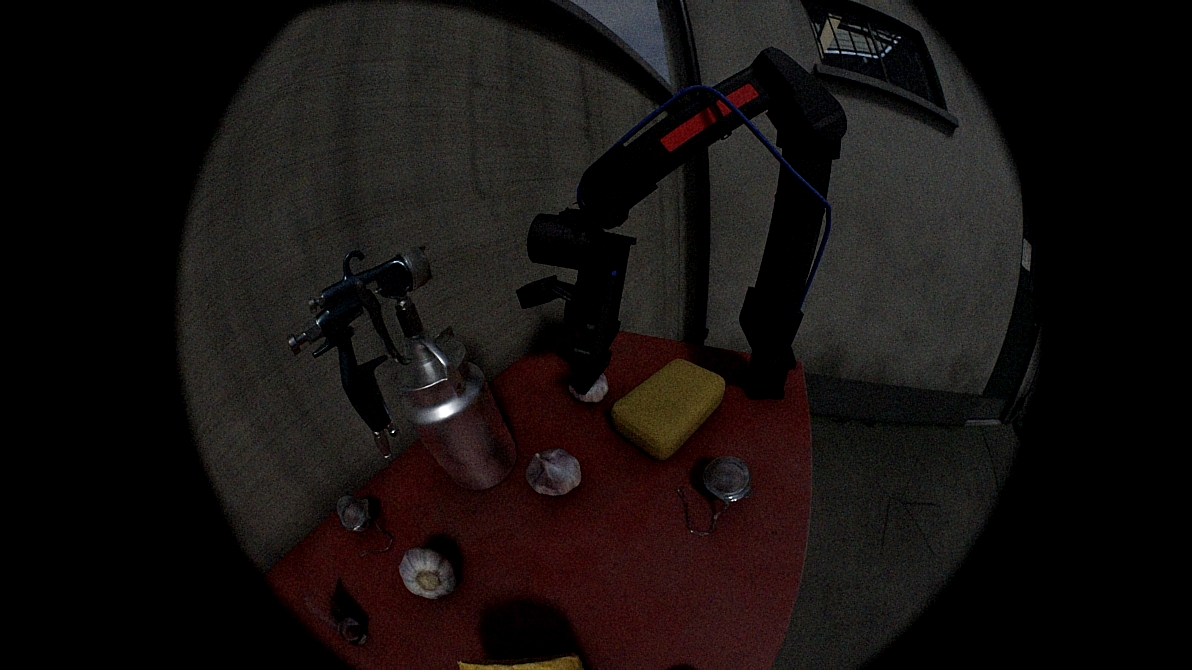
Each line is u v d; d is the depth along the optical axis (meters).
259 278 0.106
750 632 0.088
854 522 0.677
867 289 0.992
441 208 0.315
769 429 0.291
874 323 1.021
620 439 0.316
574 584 0.158
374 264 0.244
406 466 0.264
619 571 0.169
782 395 0.331
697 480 0.249
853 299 1.057
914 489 0.592
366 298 0.154
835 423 1.282
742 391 0.363
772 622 0.089
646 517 0.219
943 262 0.633
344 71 0.113
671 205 1.228
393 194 0.247
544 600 0.141
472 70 0.277
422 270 0.192
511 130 0.385
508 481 0.263
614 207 0.260
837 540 0.644
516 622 0.117
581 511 0.230
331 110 0.128
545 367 0.466
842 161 0.828
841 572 0.483
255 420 0.089
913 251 0.755
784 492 0.209
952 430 0.676
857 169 0.799
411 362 0.216
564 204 0.552
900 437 0.950
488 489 0.251
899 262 0.830
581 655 0.091
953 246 0.552
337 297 0.131
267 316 0.120
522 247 0.469
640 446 0.283
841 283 1.069
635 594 0.147
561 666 0.061
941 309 0.709
